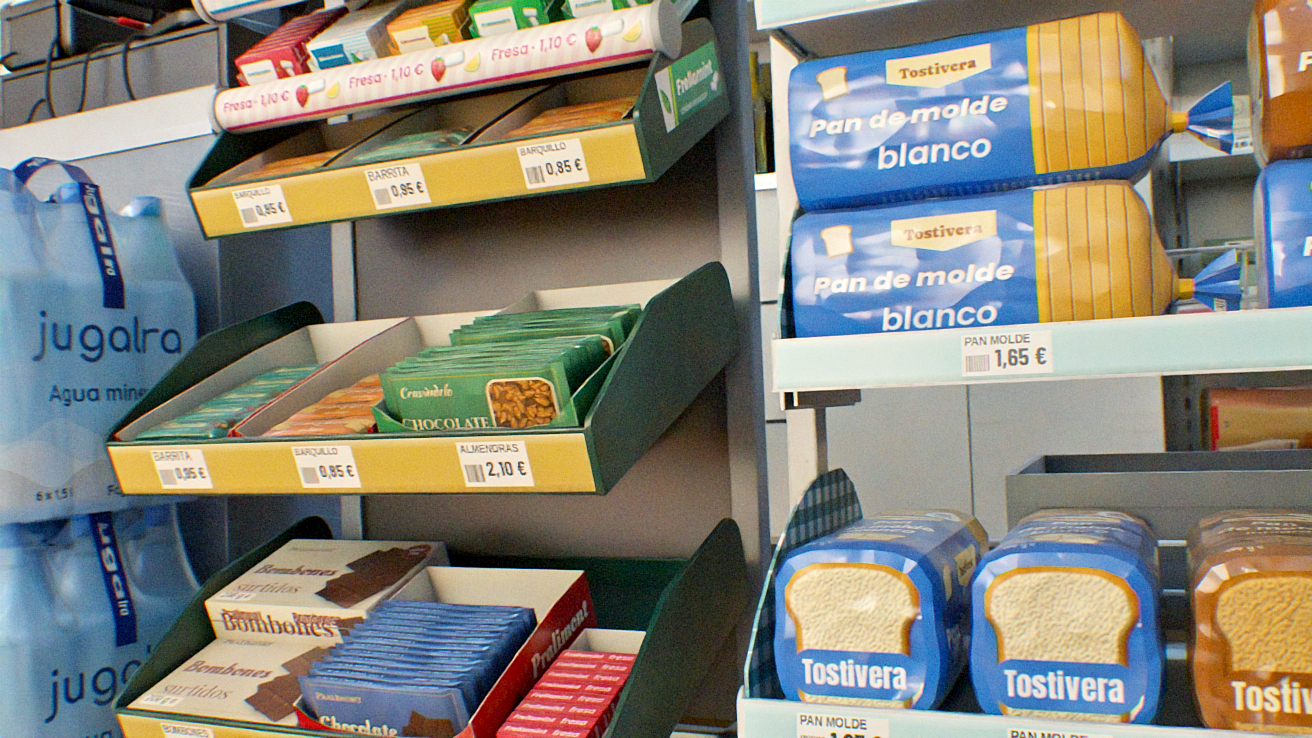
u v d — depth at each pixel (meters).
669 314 0.913
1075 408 2.208
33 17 1.431
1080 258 0.747
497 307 1.193
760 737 0.716
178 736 0.949
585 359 0.824
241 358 1.118
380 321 1.166
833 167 0.822
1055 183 0.780
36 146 1.345
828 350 0.801
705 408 1.095
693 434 1.100
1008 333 0.751
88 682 1.043
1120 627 0.641
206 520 1.231
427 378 0.832
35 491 0.999
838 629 0.708
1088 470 1.231
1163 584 0.938
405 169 0.977
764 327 2.473
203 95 1.237
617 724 0.795
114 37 1.460
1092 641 0.647
